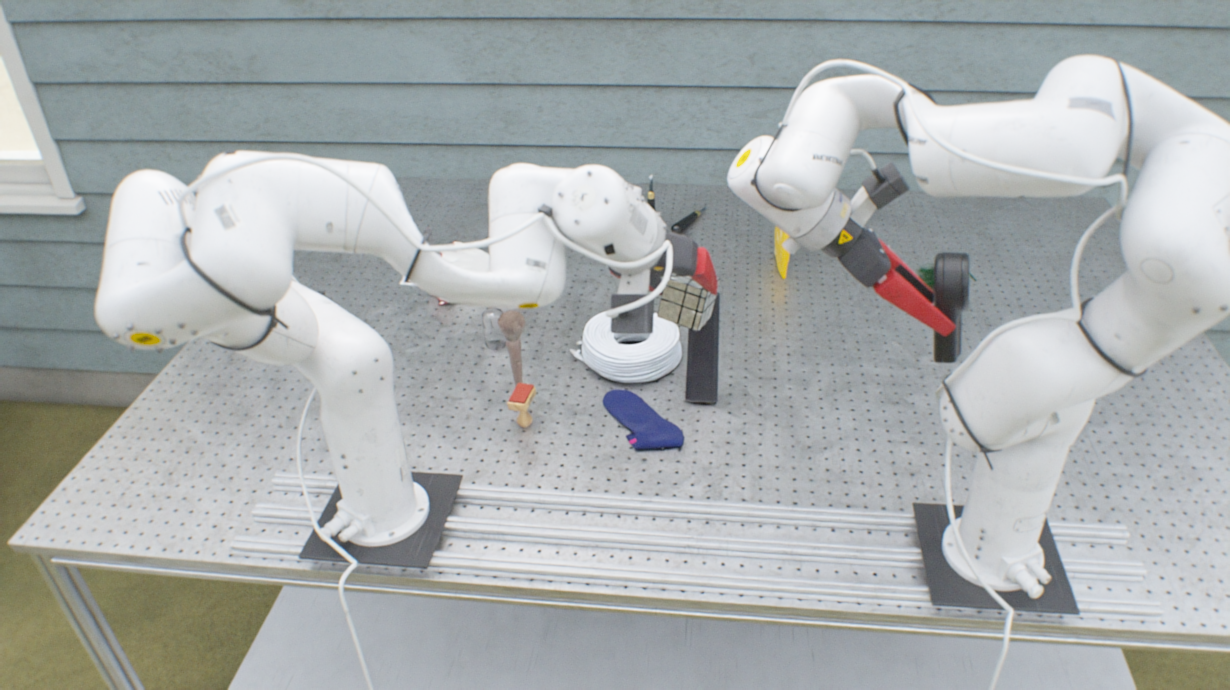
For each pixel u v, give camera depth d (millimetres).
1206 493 1289
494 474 1359
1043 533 1199
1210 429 1406
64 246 2663
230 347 963
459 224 2052
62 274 2714
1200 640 1098
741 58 2137
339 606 2018
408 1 2138
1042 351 859
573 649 1912
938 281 1071
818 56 2115
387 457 1158
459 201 2153
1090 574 1162
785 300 1751
